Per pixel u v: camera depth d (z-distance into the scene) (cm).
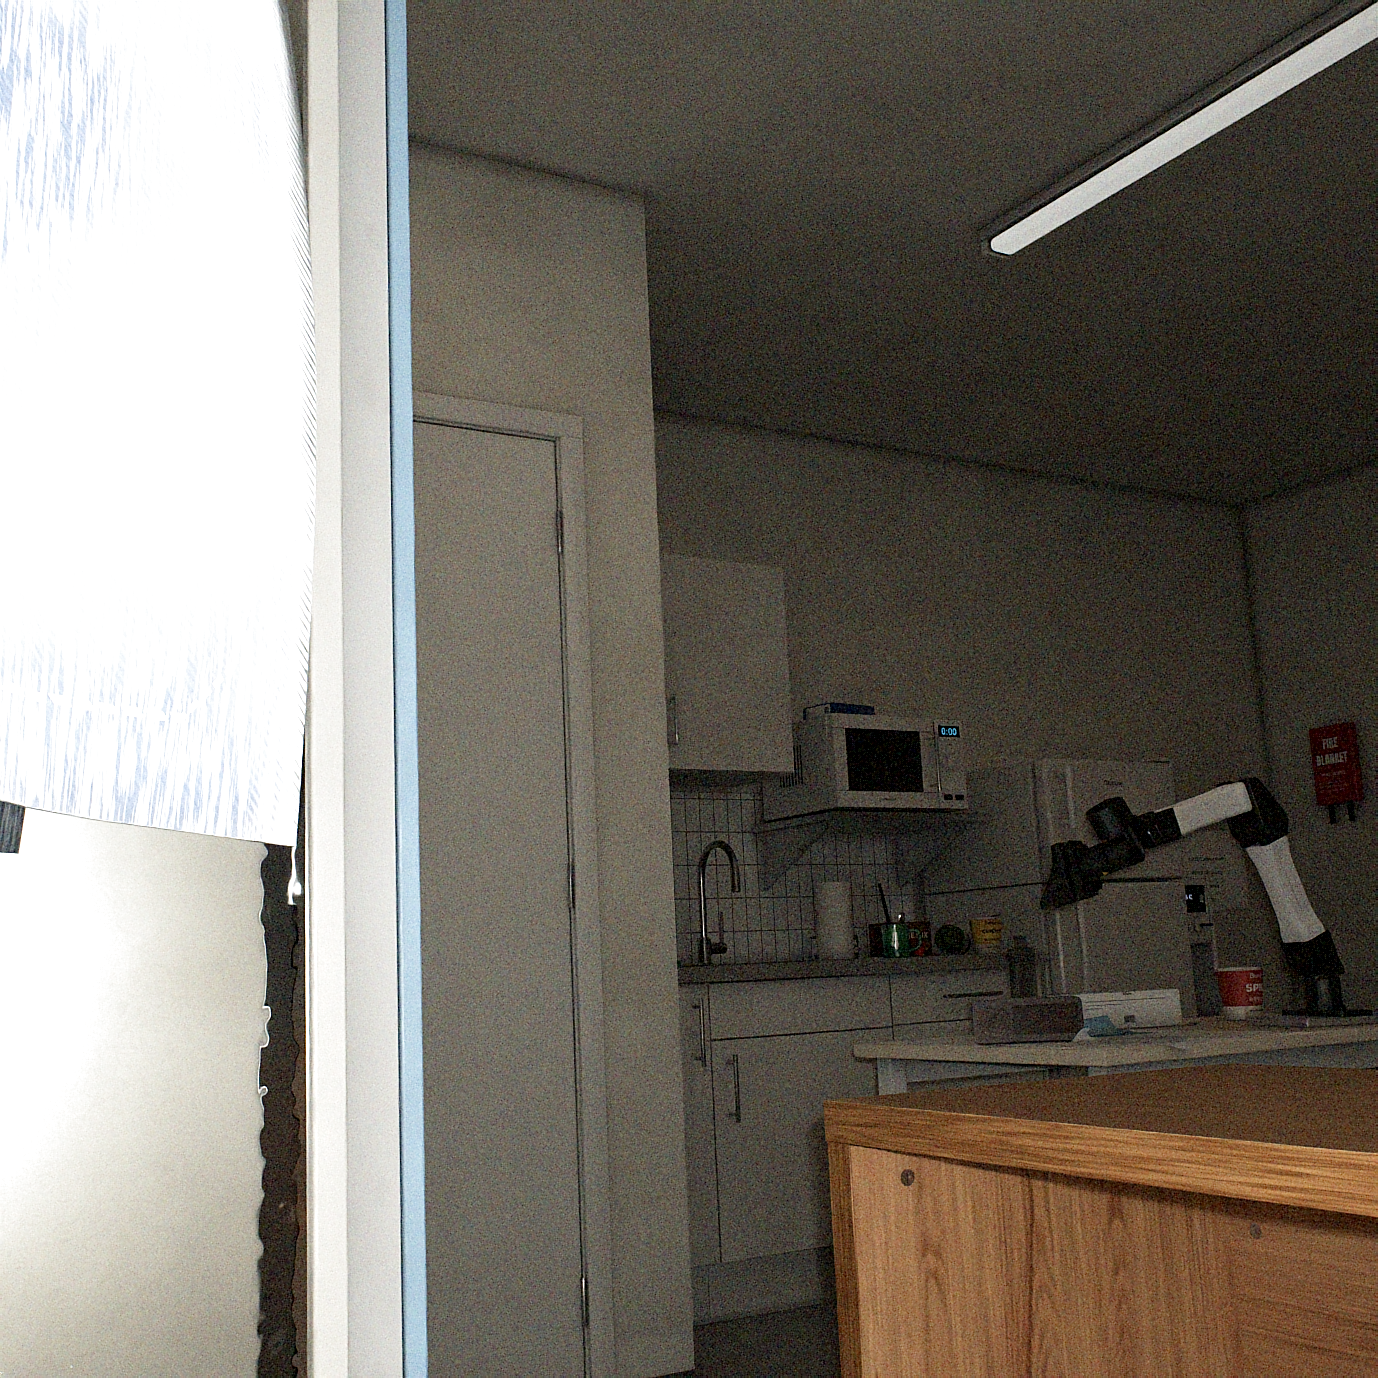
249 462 25.1
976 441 537.9
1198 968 528.4
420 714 309.1
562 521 332.2
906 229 379.6
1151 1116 116.2
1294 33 304.2
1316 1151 94.1
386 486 107.1
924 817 467.1
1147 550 599.8
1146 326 445.4
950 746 478.5
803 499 519.3
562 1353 301.5
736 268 396.6
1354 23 293.3
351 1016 99.6
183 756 23.3
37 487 22.1
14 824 34.4
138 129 24.6
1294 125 339.6
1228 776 601.2
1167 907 484.0
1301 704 601.8
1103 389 493.7
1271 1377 151.6
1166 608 599.6
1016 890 475.7
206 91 25.9
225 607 24.2
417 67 303.2
